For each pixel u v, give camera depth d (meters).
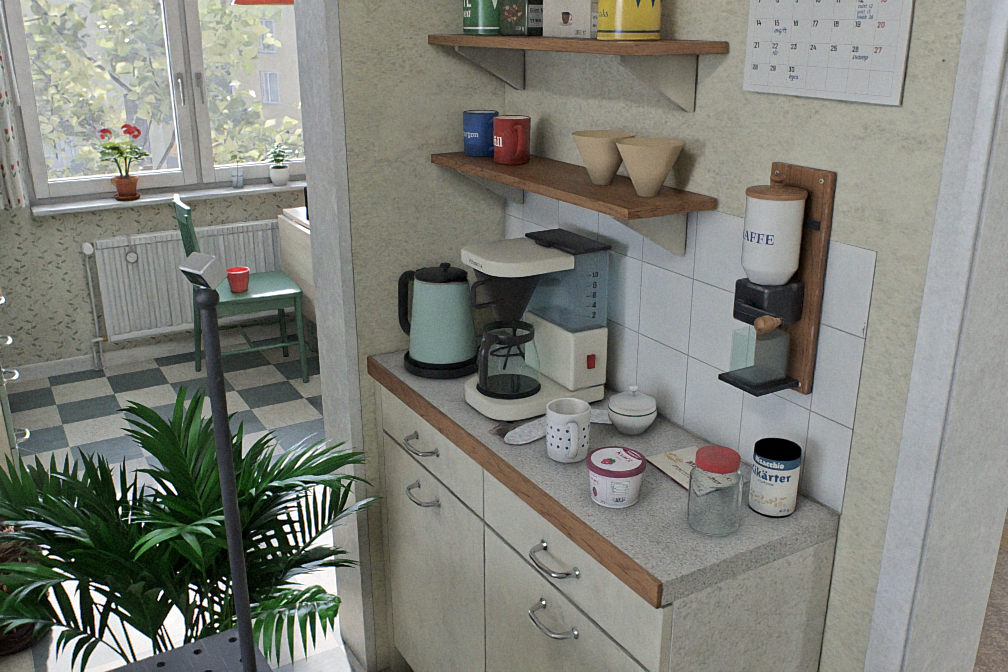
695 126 1.626
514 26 1.832
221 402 1.068
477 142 2.035
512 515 1.690
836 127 1.366
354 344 2.151
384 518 2.302
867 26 1.279
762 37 1.447
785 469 1.443
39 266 4.315
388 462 2.208
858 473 1.442
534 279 1.768
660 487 1.570
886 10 1.249
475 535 1.846
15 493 1.810
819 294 1.431
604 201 1.567
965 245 1.208
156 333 4.603
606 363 1.887
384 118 2.029
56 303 4.400
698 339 1.713
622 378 1.944
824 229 1.395
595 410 1.858
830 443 1.477
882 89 1.276
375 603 2.397
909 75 1.246
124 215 4.445
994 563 1.478
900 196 1.291
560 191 1.669
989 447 1.363
